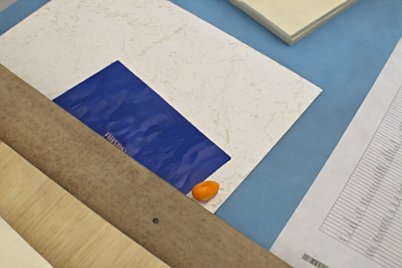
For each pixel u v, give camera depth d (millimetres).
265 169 772
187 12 948
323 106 847
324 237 714
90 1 952
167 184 580
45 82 836
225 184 750
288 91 856
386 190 763
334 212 738
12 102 630
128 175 583
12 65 853
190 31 921
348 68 900
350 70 898
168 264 527
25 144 597
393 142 815
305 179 767
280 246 703
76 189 569
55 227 528
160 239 542
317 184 763
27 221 529
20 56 865
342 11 986
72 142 603
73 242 520
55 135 607
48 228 527
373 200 752
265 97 846
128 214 556
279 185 758
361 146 807
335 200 749
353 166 784
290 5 947
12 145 595
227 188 747
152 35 909
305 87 864
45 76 843
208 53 893
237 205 736
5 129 607
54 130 611
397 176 779
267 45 918
